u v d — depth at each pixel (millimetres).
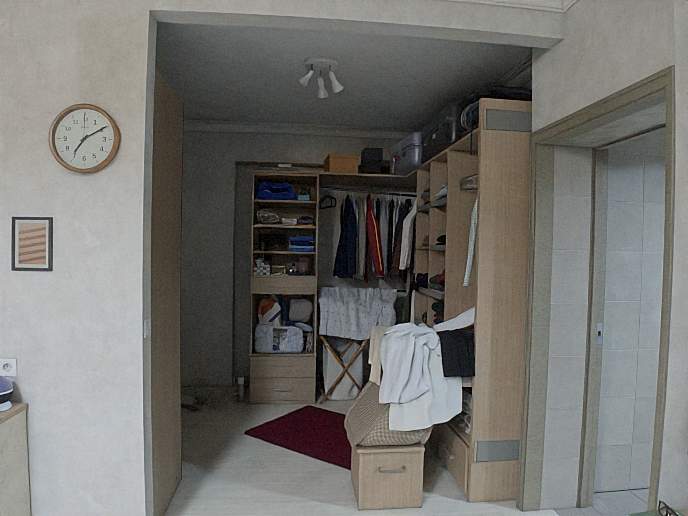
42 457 2021
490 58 3012
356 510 2569
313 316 4672
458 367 2589
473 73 3285
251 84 3610
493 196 2618
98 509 2053
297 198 4768
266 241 4670
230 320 4839
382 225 4391
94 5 1991
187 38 2792
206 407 4201
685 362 1564
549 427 2558
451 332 2740
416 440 2555
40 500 2025
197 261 4787
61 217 2004
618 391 2747
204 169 4769
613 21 1851
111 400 2048
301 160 4869
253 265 4375
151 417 2257
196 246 4782
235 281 5000
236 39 2809
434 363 2614
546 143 2478
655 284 2753
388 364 2561
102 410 2044
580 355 2566
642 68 1691
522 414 2578
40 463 2021
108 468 2053
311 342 4431
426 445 3472
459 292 3217
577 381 2568
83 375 2032
